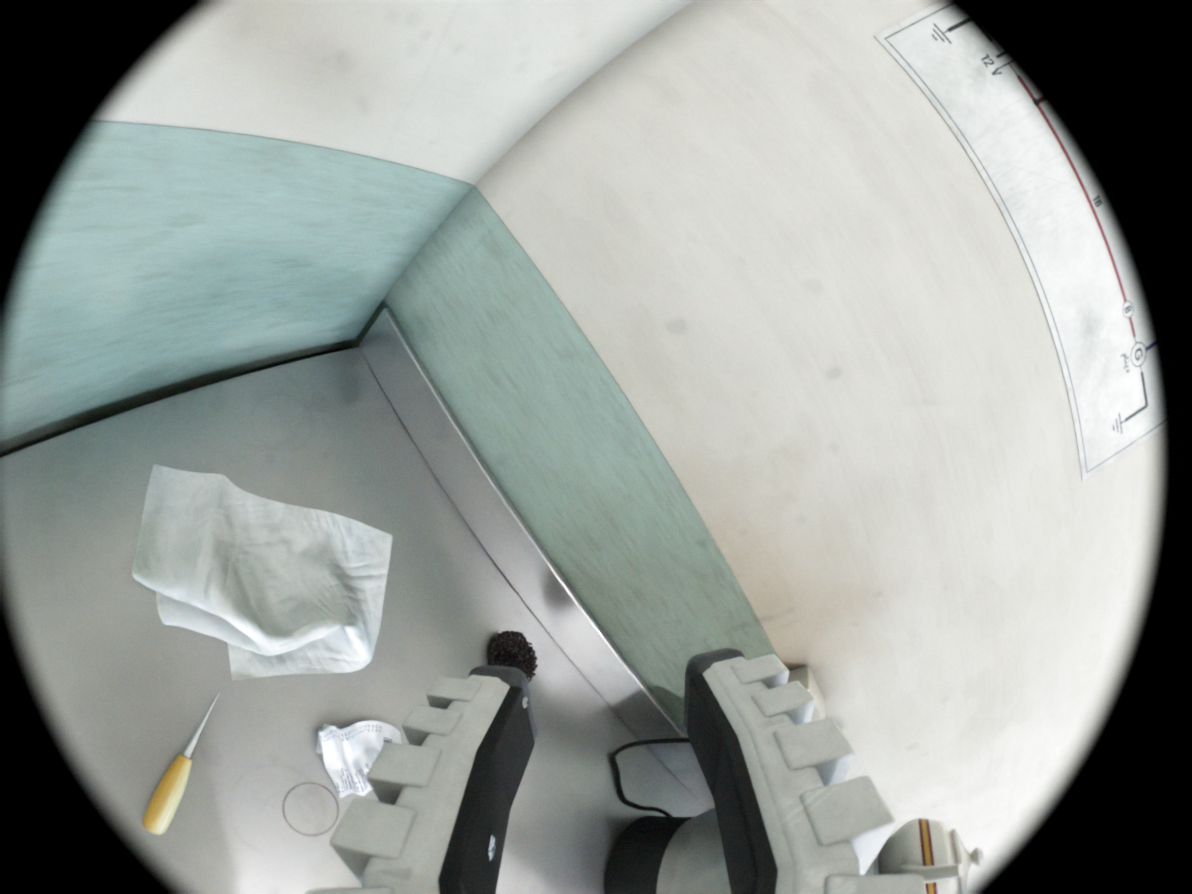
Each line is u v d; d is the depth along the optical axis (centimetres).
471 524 50.5
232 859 13.6
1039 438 20.5
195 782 15.2
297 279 30.5
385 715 30.9
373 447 44.7
